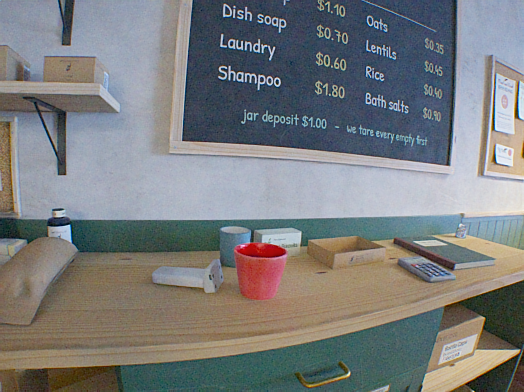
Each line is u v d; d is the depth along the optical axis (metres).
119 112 0.691
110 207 0.723
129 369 0.364
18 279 0.412
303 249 0.879
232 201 0.828
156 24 0.679
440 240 0.944
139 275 0.599
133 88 0.692
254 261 0.501
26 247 0.486
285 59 0.794
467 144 1.132
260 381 0.438
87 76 0.516
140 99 0.703
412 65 0.947
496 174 1.218
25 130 0.619
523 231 1.429
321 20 0.808
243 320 0.453
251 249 0.595
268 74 0.786
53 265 0.475
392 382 0.560
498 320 0.951
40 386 0.634
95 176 0.697
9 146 0.603
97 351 0.336
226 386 0.419
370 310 0.491
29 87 0.438
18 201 0.629
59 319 0.387
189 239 0.789
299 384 0.467
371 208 0.993
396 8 0.888
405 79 0.945
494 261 0.767
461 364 0.808
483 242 1.009
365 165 0.929
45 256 0.473
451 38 0.996
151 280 0.580
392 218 1.014
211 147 0.762
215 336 0.401
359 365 0.509
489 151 1.181
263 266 0.502
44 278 0.438
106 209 0.720
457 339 0.793
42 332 0.348
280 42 0.780
